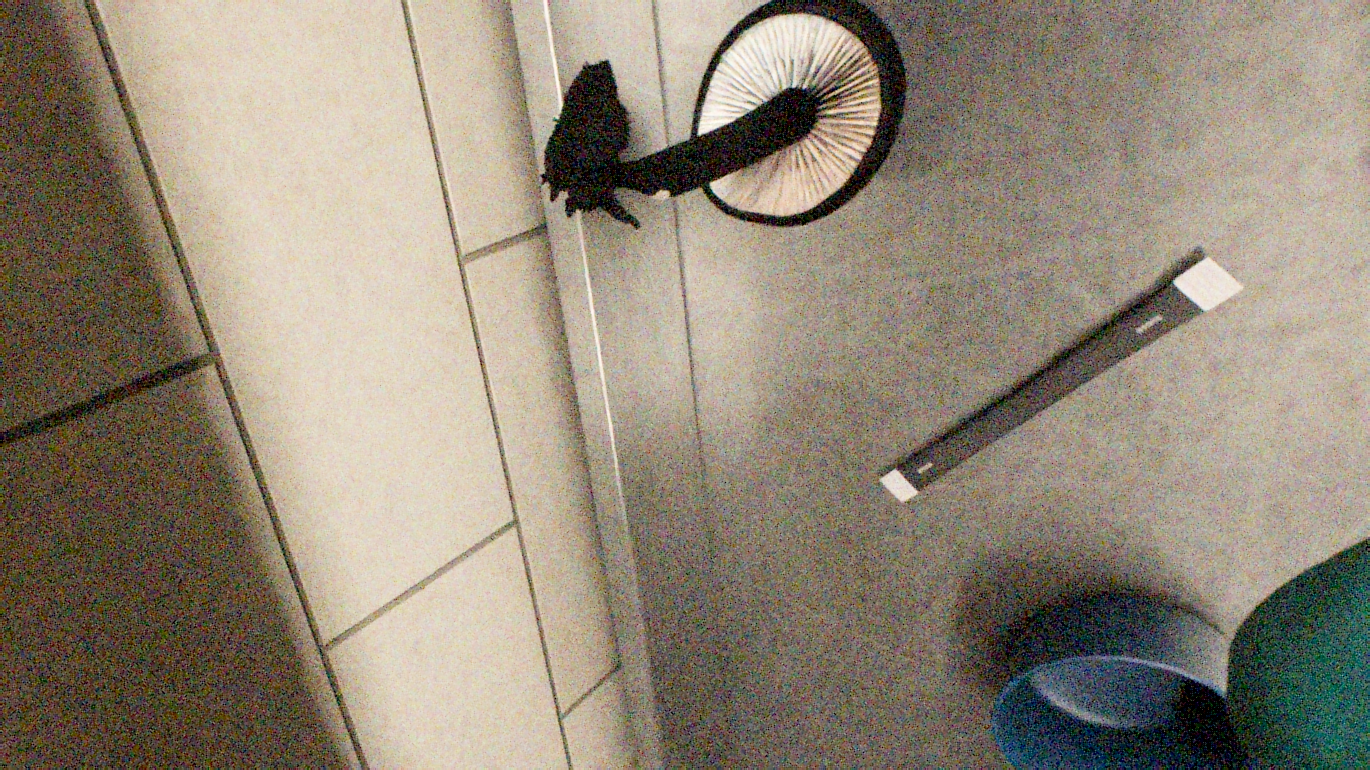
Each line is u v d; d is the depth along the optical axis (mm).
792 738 408
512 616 333
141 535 223
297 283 241
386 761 301
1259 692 53
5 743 209
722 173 218
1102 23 215
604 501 341
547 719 362
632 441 331
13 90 184
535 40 266
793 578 364
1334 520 228
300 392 248
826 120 240
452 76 264
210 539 237
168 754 240
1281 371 222
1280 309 216
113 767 230
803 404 322
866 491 321
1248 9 196
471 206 279
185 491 229
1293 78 197
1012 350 263
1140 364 242
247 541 245
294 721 269
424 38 254
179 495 228
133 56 199
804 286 301
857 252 282
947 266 265
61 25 188
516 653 339
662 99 305
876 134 230
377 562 281
